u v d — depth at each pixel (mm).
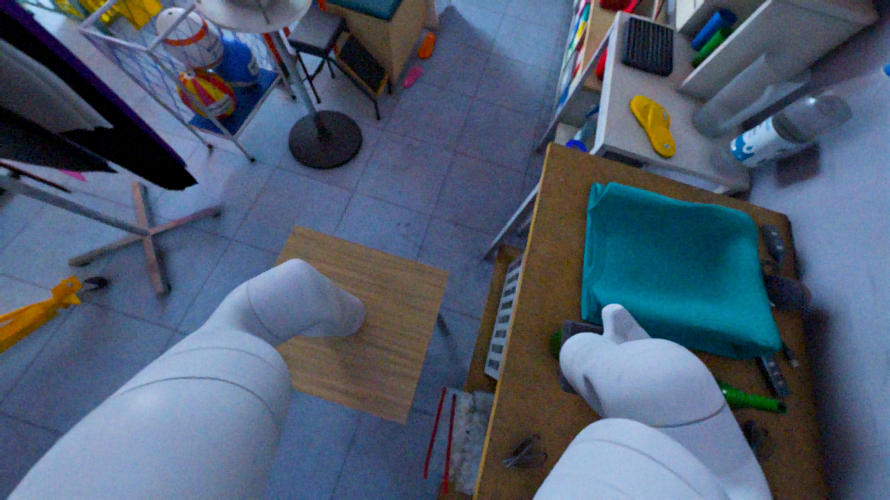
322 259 661
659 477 103
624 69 865
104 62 1593
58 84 614
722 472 144
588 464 111
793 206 647
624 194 574
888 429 432
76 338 1136
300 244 668
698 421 152
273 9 863
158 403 122
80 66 792
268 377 171
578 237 578
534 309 520
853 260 525
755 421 490
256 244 1329
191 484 108
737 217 549
